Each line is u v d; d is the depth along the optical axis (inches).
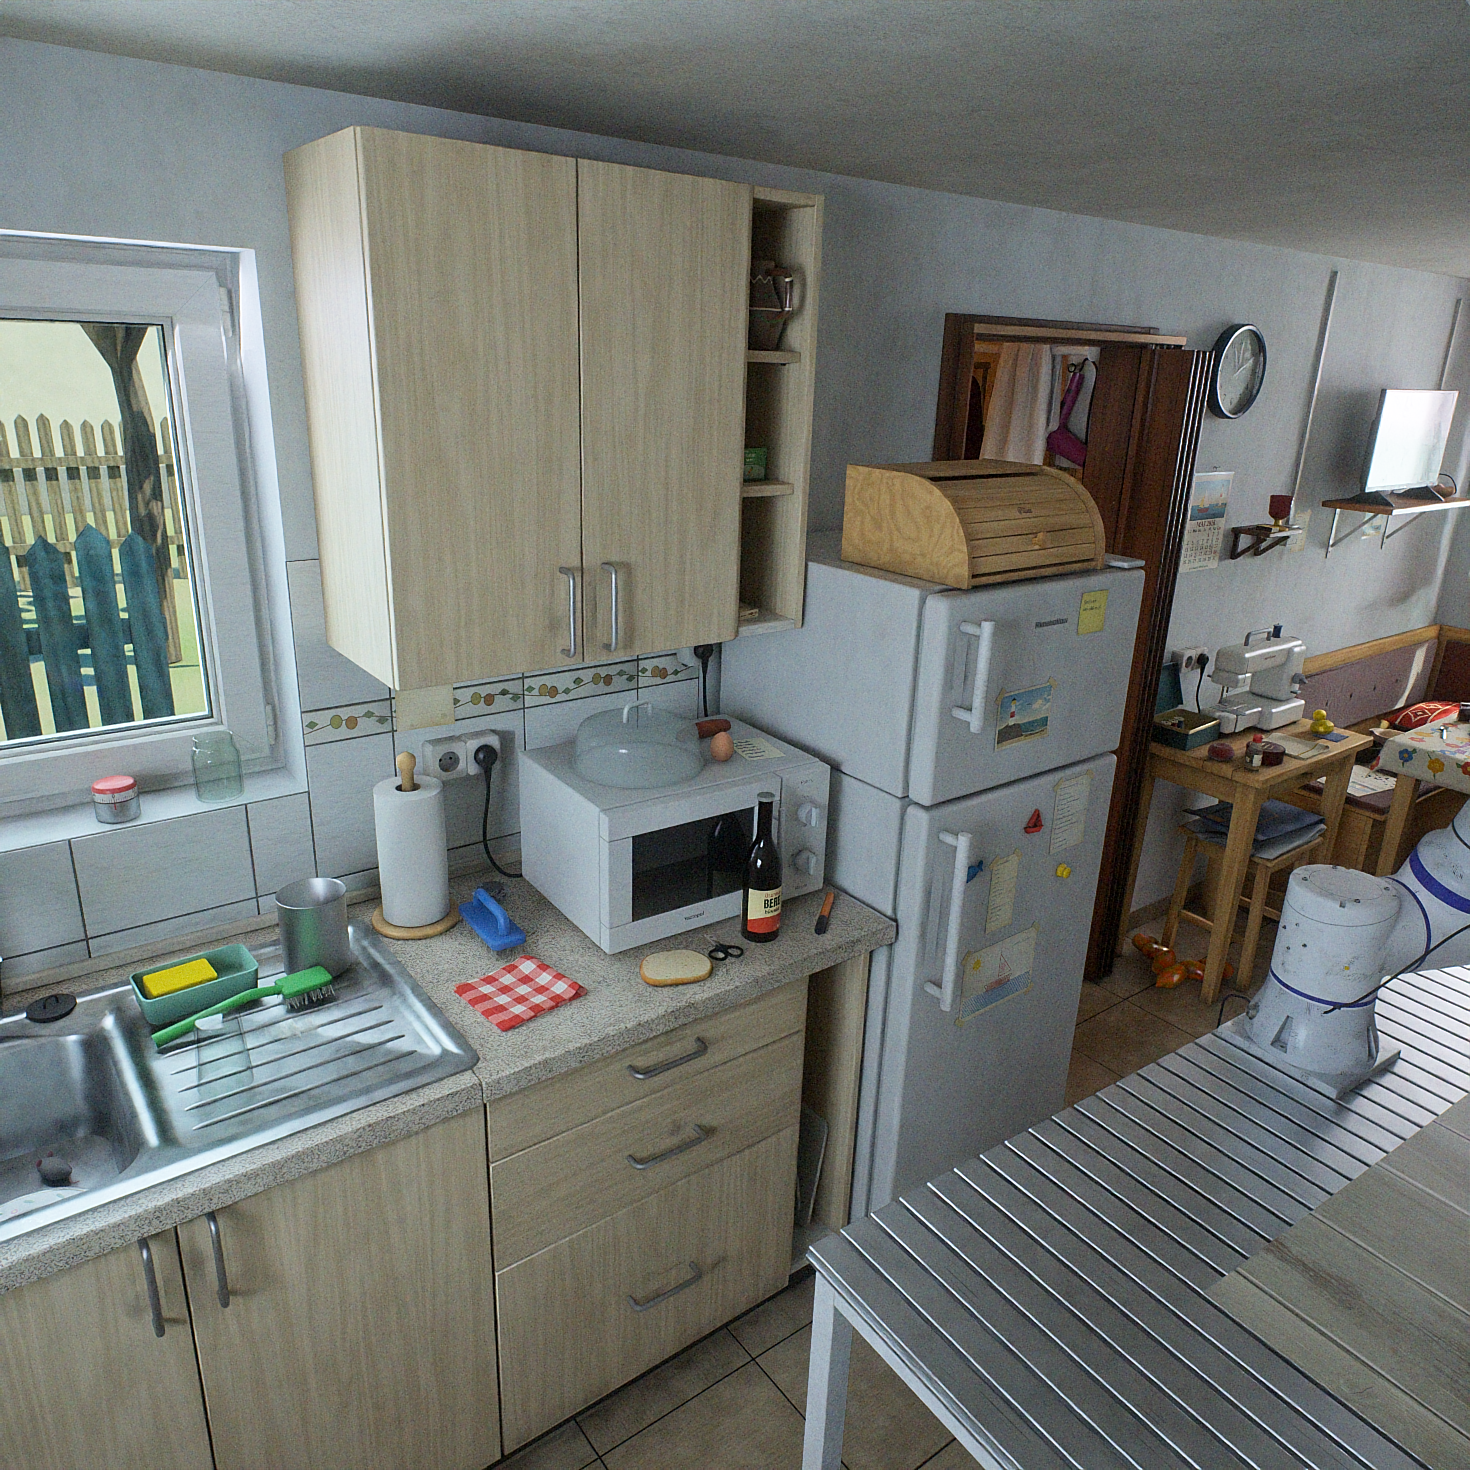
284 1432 58.84
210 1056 59.95
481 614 62.78
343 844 75.00
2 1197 57.78
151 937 68.95
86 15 48.83
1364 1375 48.46
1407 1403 47.21
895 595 71.80
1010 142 69.55
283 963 67.48
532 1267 66.53
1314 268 128.26
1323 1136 63.65
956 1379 47.62
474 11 46.15
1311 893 67.10
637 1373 75.33
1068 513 77.39
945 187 88.69
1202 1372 48.38
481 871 81.53
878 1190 84.12
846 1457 74.62
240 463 69.49
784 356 72.36
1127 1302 51.86
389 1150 57.87
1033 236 98.85
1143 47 47.81
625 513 66.68
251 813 70.60
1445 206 89.05
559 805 72.32
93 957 66.95
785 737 83.81
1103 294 106.86
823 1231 87.66
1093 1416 46.17
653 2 44.08
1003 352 123.52
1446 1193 59.46
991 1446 45.24
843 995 81.33
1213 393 120.87
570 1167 66.13
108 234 57.54
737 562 73.88
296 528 67.37
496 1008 64.27
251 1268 54.84
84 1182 58.99
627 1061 66.54
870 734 76.04
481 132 67.47
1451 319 152.96
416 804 69.66
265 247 62.10
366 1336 60.37
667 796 70.17
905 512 73.32
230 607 70.75
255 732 73.92
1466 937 67.61
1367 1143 63.18
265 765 75.69
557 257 59.62
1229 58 49.02
